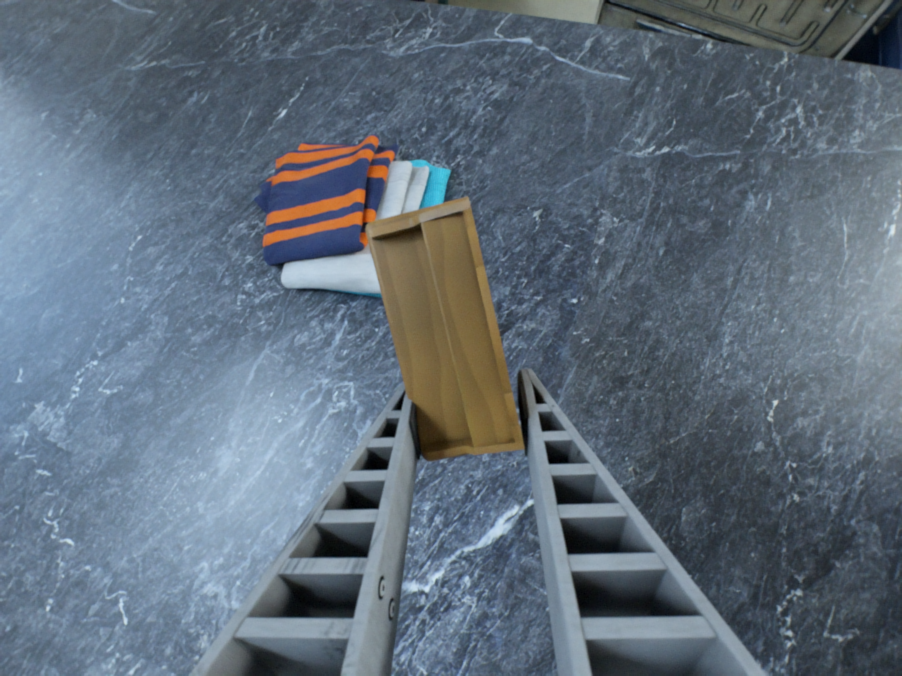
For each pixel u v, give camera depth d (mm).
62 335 393
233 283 394
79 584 322
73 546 331
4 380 383
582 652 69
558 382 340
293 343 370
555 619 85
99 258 416
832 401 317
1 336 398
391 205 376
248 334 376
